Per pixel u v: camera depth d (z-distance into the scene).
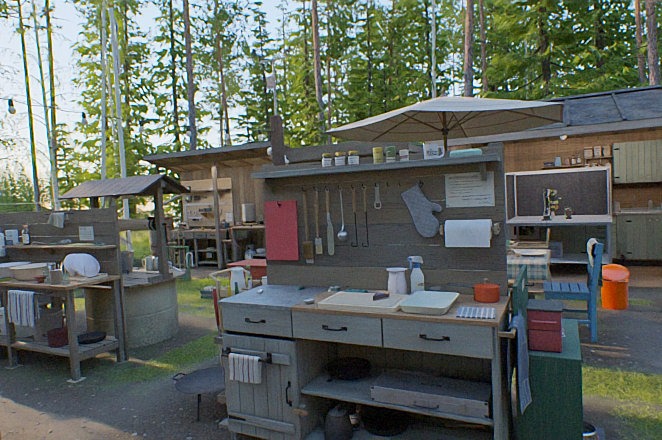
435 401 2.174
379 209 2.690
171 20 31.147
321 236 2.875
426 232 2.530
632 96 6.649
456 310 2.190
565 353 2.216
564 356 2.179
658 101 6.164
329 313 2.333
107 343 4.120
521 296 2.433
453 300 2.225
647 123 5.663
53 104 19.714
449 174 2.493
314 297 2.627
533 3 16.058
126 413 3.206
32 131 25.553
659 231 7.304
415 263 2.504
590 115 6.251
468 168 2.448
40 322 4.232
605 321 4.700
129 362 4.235
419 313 2.163
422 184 2.565
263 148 8.849
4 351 4.768
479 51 32.889
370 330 2.239
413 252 2.616
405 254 2.638
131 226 4.905
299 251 2.955
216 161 9.367
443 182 2.512
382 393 2.290
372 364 2.787
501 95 15.448
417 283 2.482
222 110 33.670
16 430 3.043
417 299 2.427
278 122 4.911
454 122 5.431
